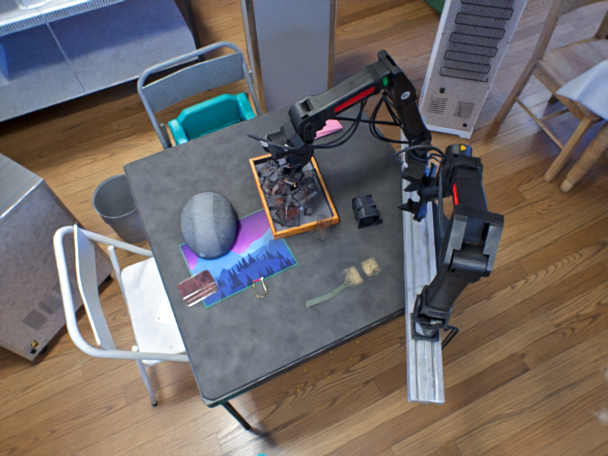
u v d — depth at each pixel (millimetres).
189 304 1256
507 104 2393
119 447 1734
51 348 1946
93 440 1750
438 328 1089
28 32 2735
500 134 2478
